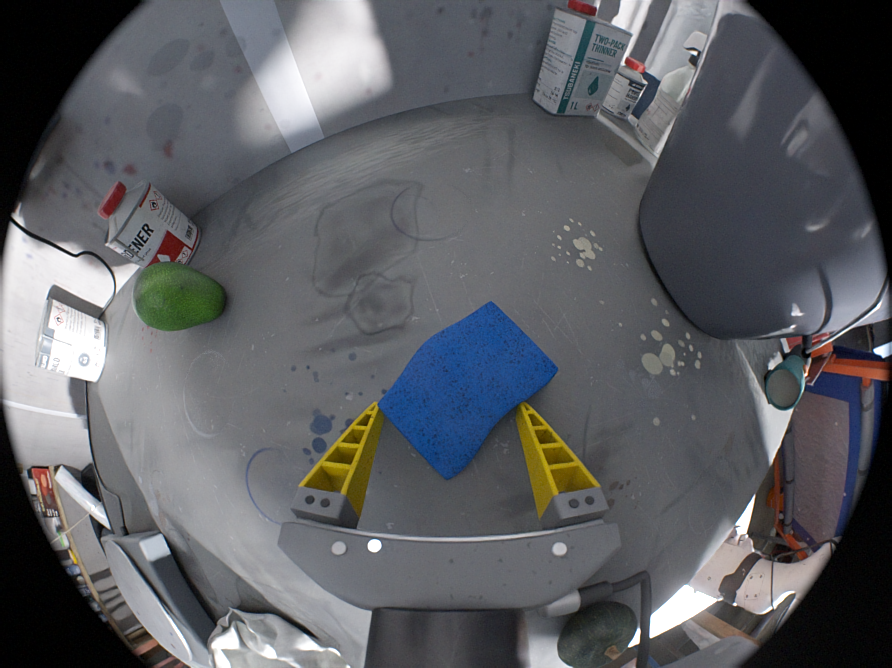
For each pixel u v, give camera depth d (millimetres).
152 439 151
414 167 234
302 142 248
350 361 180
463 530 147
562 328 188
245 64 118
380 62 193
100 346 162
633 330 187
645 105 302
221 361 178
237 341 183
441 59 214
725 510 130
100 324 169
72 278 108
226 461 154
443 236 209
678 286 172
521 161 240
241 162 221
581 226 216
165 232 161
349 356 181
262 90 157
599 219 219
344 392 174
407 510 152
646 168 254
